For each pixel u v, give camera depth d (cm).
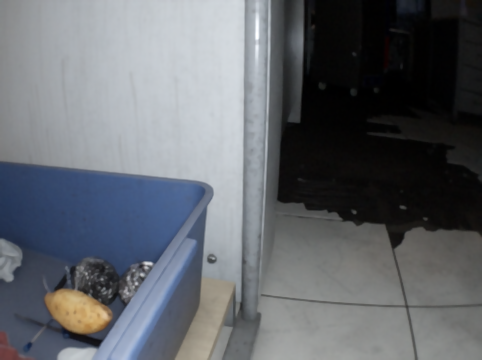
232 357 44.3
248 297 48.8
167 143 46.6
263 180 41.5
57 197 45.3
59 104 48.2
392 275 65.2
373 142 155.0
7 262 43.0
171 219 41.6
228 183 47.1
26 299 40.1
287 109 130.8
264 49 34.4
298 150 140.3
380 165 126.1
